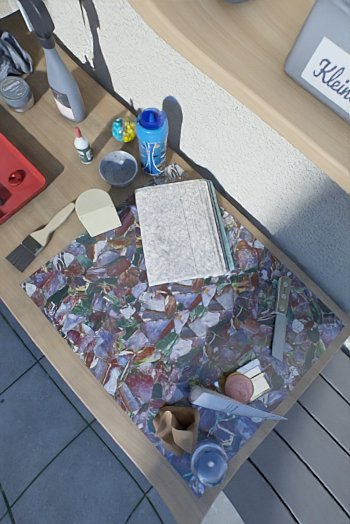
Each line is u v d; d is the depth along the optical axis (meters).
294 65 0.262
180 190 0.693
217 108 0.562
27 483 1.195
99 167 0.686
